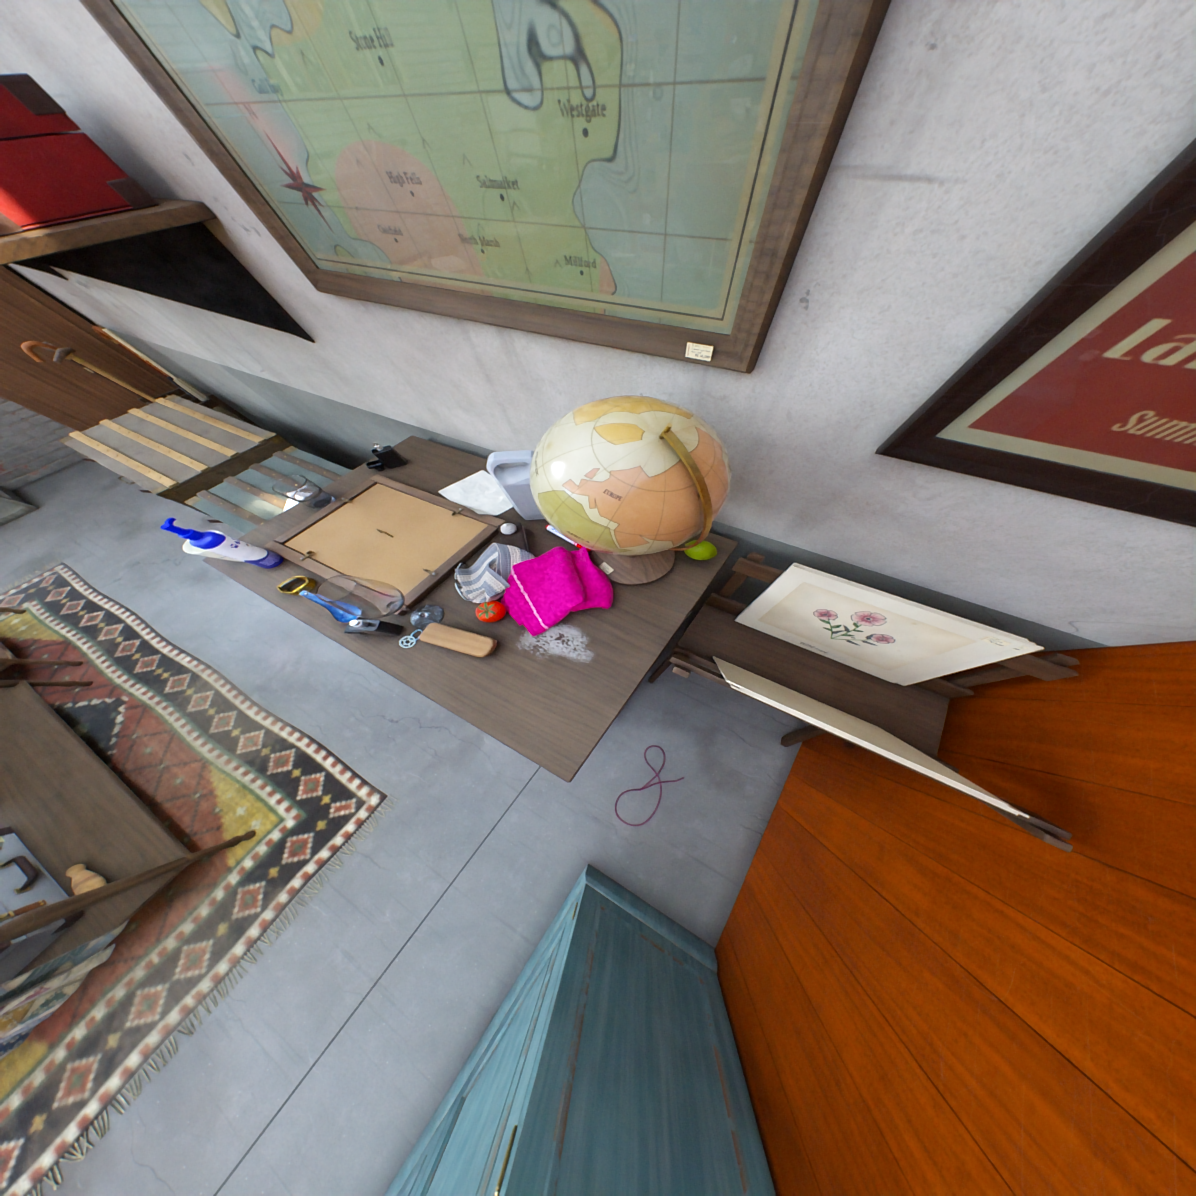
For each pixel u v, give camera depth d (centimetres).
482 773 123.0
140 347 157.9
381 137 35.4
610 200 31.8
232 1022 92.7
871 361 34.9
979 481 41.4
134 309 115.4
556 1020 59.9
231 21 32.0
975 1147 38.5
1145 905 38.5
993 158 21.7
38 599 172.9
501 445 88.3
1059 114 19.6
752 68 22.3
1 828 102.5
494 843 111.8
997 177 22.3
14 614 168.4
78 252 52.9
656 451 32.9
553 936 94.3
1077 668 59.8
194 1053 89.9
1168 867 38.8
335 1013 92.8
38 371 148.2
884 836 72.1
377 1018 92.0
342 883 107.7
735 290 34.0
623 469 33.0
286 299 70.6
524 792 119.3
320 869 109.8
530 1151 43.4
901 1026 50.6
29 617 167.1
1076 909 42.8
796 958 72.4
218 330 100.6
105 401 166.1
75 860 98.8
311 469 125.6
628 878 105.7
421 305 53.0
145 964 99.1
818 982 65.2
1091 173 20.8
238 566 76.7
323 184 43.0
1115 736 49.7
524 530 77.7
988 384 31.7
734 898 102.3
